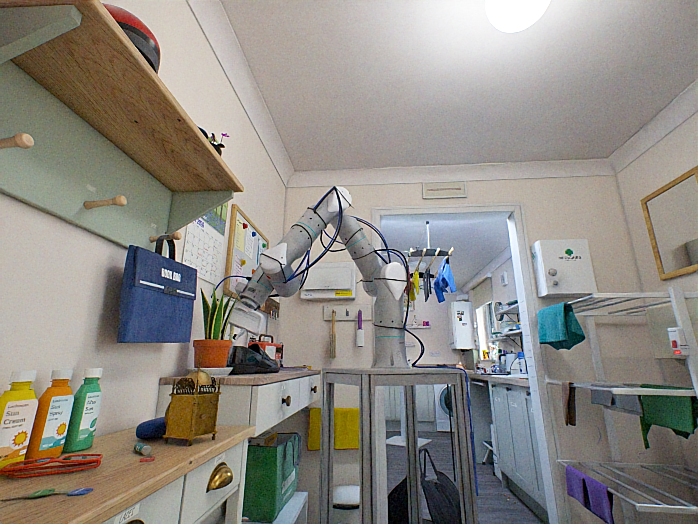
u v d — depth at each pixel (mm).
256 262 1917
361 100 1876
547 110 1956
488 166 2481
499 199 2474
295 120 2031
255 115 1932
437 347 6463
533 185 2483
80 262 805
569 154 2366
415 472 1525
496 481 3284
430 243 4116
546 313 1988
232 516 875
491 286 5060
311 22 1454
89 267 829
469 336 6013
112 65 659
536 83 1769
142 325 871
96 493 476
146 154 934
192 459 642
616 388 1470
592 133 2154
